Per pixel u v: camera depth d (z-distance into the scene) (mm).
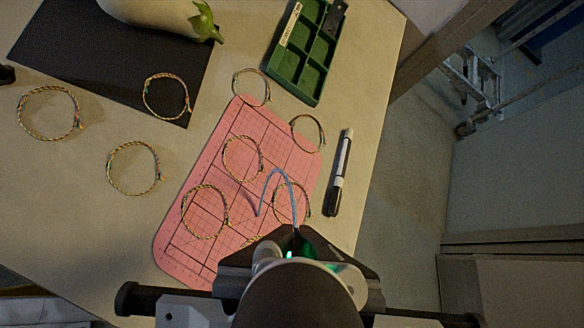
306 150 383
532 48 2447
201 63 365
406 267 1347
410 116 1667
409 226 1426
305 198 366
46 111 285
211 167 330
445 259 1368
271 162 362
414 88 1756
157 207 299
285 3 456
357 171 415
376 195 1401
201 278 293
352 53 484
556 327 907
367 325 106
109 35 329
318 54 448
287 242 173
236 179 336
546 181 1117
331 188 389
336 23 480
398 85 732
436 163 1637
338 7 464
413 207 1473
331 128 419
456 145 1709
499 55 1632
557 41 2846
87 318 494
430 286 1370
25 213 256
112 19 336
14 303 465
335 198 369
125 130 308
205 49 373
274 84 402
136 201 293
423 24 580
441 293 1364
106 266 268
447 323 104
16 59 286
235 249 314
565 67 2738
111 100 312
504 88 2177
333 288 81
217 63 376
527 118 1320
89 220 273
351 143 426
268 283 82
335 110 432
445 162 1670
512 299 1048
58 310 483
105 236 274
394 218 1404
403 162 1537
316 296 71
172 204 305
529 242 1062
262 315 66
